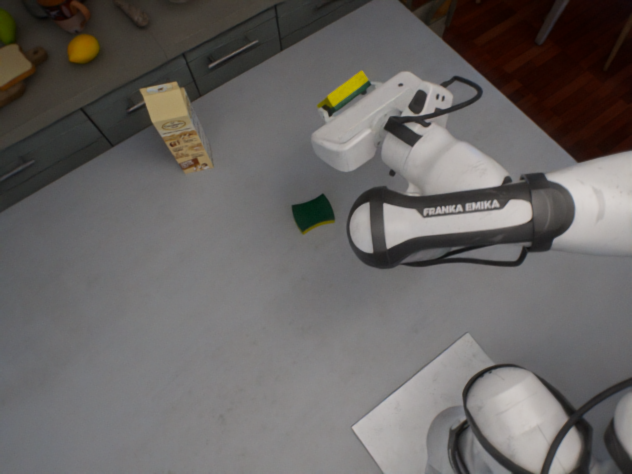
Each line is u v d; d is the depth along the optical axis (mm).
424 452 796
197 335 893
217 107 1105
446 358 857
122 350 883
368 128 604
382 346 879
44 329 901
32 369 871
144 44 1052
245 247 963
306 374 861
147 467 803
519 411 467
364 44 1176
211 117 1094
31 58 1019
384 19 1209
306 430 824
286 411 837
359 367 865
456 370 849
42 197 1017
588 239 416
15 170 1056
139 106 1134
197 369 868
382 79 1130
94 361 876
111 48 1049
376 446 801
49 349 886
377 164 1036
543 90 2088
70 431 828
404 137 560
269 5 1135
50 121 1009
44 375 867
